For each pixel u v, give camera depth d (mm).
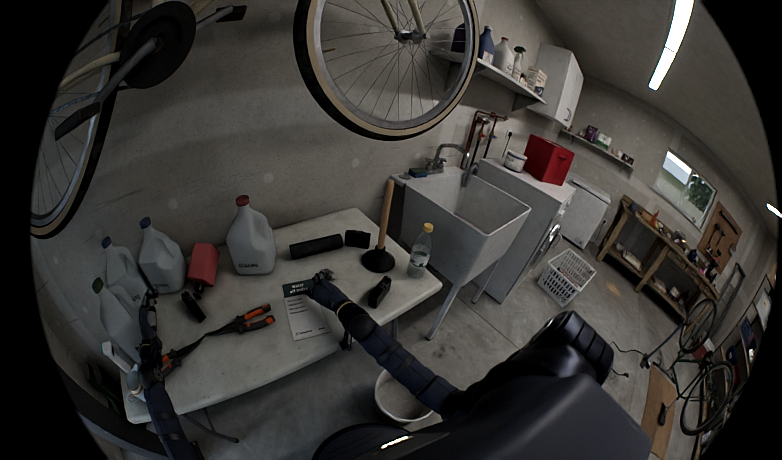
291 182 883
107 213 324
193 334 448
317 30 360
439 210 1041
